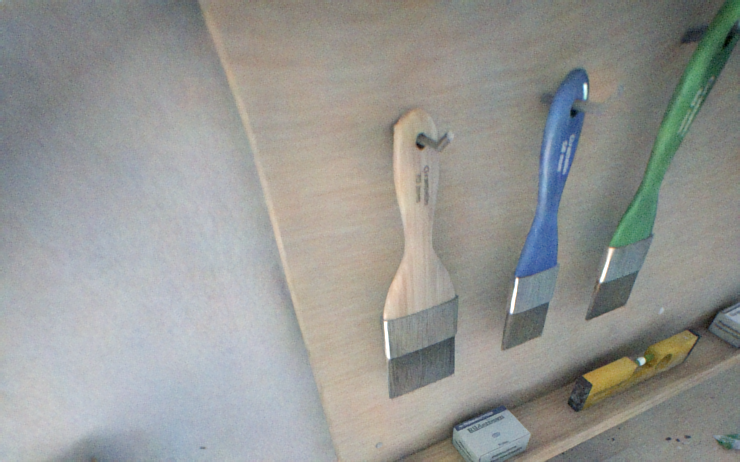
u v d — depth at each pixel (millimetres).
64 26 223
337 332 354
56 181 242
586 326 542
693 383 642
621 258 414
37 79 227
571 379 623
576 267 450
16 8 220
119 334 299
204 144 252
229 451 428
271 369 384
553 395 614
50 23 222
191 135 248
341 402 414
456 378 480
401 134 243
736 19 320
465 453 528
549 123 289
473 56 265
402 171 256
